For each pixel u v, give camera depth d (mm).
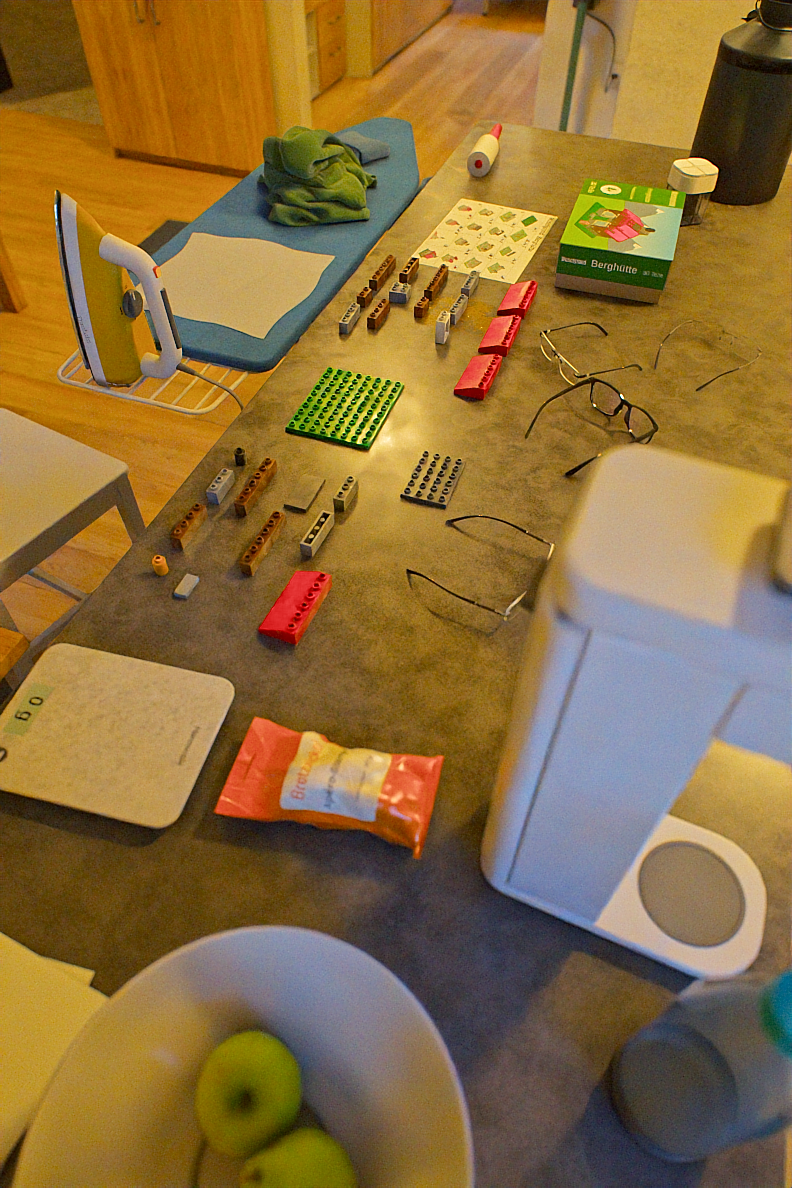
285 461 1072
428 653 864
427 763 740
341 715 811
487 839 659
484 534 986
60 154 3978
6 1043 605
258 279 1433
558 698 449
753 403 1174
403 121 1959
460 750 786
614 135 2804
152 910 680
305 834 727
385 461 1075
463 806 747
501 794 579
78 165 3893
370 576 937
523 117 4407
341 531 986
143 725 779
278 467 1064
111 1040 553
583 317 1327
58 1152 513
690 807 749
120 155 3961
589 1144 575
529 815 570
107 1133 539
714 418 1149
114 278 1128
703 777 770
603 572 382
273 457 1077
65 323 2946
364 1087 571
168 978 573
